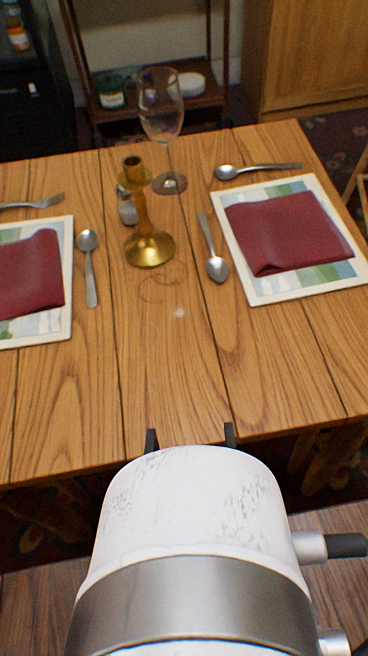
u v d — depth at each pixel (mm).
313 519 488
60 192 843
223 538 132
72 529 990
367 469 1228
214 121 2269
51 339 641
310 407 563
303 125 2200
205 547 117
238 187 813
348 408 559
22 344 639
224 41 1843
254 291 670
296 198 780
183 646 97
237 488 151
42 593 463
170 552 117
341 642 124
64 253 741
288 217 753
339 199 785
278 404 568
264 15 1864
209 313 658
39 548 1162
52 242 737
